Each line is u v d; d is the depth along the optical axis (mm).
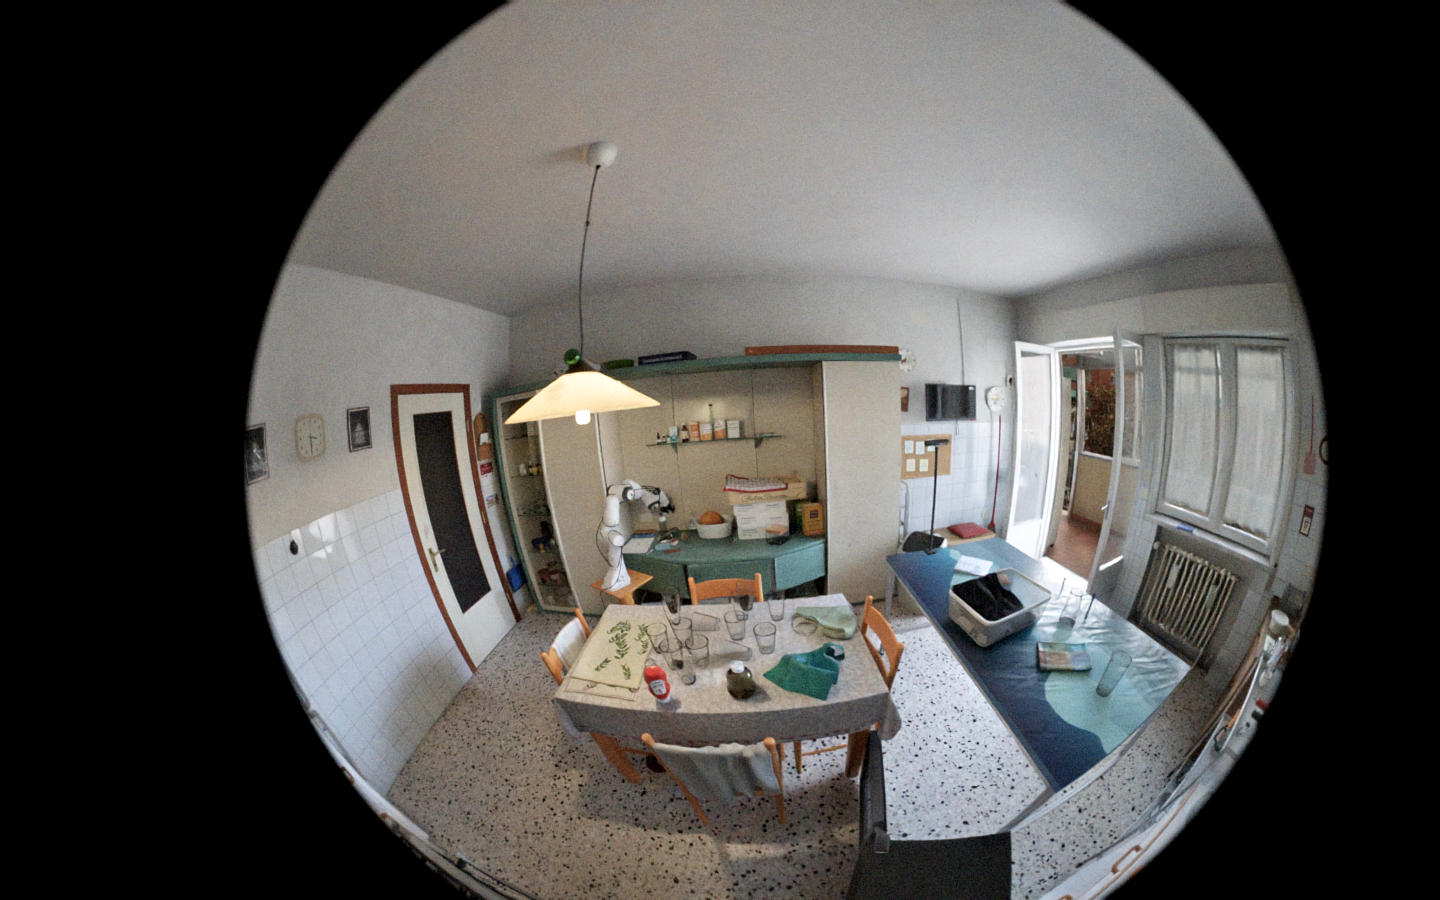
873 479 2485
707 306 2531
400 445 1128
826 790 1047
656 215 1392
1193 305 797
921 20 230
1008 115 534
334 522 526
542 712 1318
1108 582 1732
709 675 1067
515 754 924
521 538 2271
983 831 609
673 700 925
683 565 2273
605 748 925
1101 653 748
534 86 302
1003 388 2928
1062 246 1403
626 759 1004
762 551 2355
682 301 2499
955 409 2699
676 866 577
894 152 945
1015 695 744
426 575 1241
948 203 1295
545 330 2381
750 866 626
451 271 1120
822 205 1456
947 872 328
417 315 1140
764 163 1064
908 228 1659
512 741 1005
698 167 1040
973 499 3095
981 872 281
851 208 1478
